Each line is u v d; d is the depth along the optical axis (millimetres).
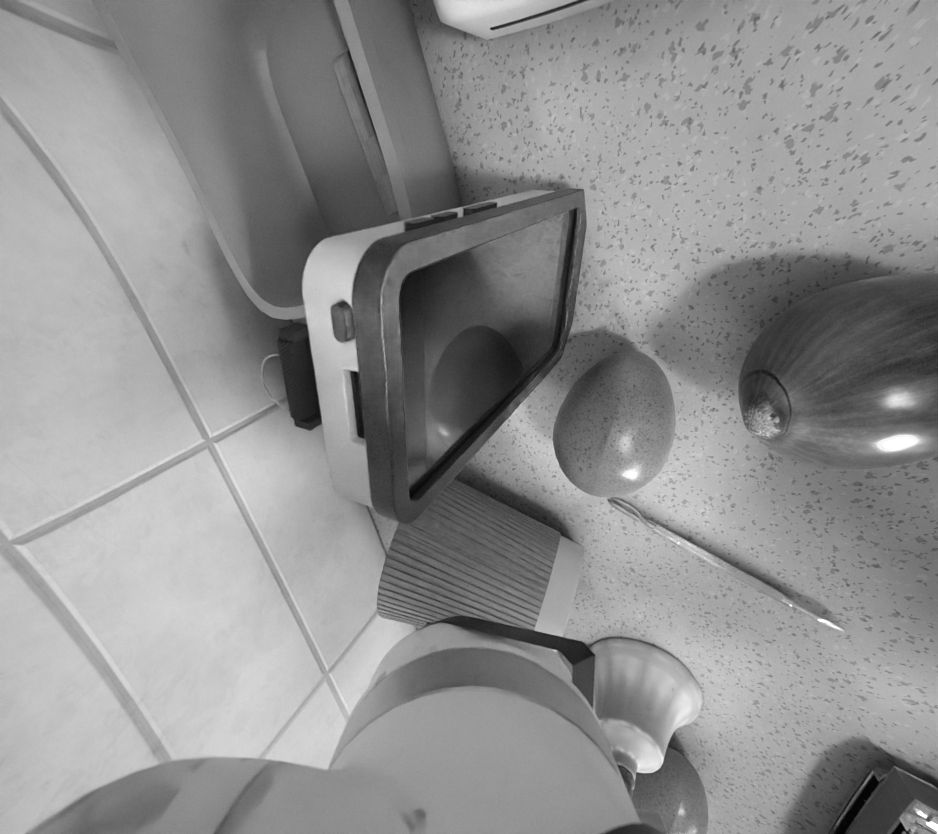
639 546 325
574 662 142
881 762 319
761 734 350
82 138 273
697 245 236
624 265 254
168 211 302
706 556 300
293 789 85
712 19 204
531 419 319
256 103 293
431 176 240
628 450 236
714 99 212
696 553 302
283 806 81
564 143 242
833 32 196
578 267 259
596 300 267
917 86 194
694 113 216
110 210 278
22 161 255
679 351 260
